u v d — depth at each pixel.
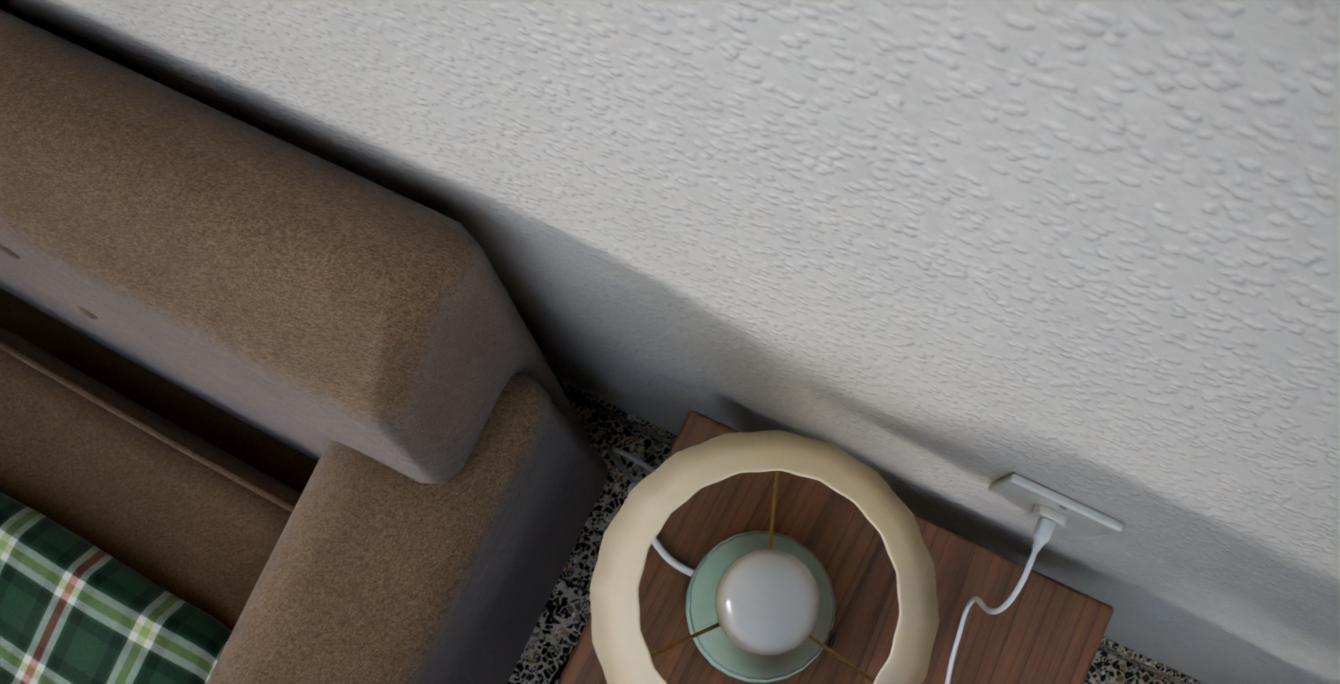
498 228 0.837
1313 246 0.331
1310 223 0.320
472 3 0.463
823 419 0.939
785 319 0.700
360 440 0.881
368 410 0.767
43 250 0.814
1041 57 0.311
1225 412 0.494
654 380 1.159
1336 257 0.330
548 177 0.651
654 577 0.999
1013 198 0.400
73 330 1.343
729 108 0.444
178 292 0.778
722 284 0.693
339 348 0.751
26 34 0.820
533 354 1.023
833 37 0.355
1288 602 0.773
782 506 1.005
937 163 0.403
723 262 0.647
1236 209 0.334
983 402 0.665
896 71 0.356
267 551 1.143
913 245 0.488
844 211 0.489
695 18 0.386
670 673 0.981
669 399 1.233
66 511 1.164
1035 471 0.764
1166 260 0.387
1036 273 0.452
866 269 0.545
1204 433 0.532
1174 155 0.323
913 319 0.582
